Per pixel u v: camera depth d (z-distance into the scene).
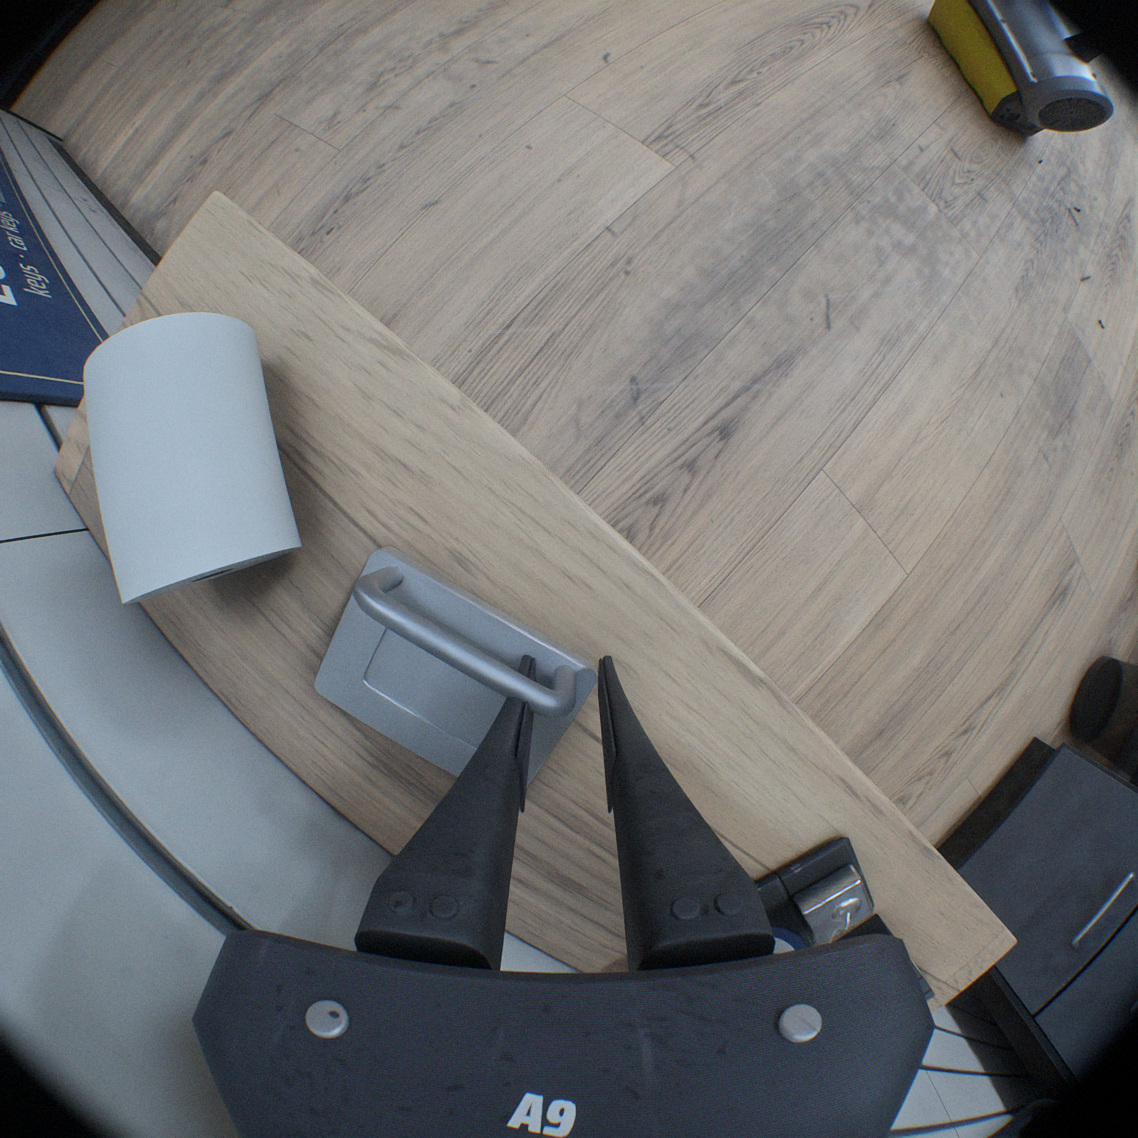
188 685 0.182
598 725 0.182
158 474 0.111
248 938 0.050
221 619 0.184
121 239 0.532
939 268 0.628
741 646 0.732
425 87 0.620
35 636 0.123
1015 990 0.357
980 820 0.728
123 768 0.125
